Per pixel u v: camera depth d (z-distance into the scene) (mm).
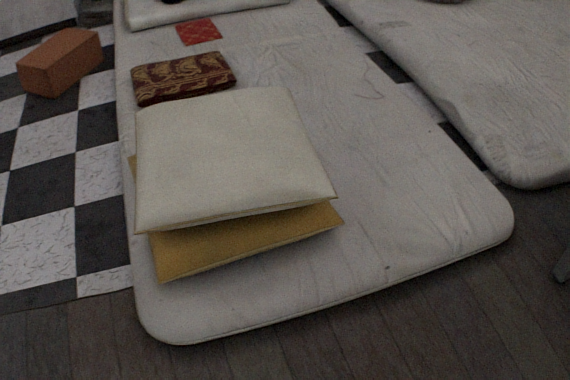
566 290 1000
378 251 999
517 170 1208
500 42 1757
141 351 913
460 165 1199
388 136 1282
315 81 1476
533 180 1201
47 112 1546
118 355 902
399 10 1923
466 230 1037
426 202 1100
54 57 1566
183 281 943
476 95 1444
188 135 916
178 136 915
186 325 877
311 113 1350
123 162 1231
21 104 1597
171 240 892
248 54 1607
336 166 1190
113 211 1201
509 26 1894
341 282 951
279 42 1674
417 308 990
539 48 1754
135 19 1747
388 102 1400
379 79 1493
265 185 842
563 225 1152
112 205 1216
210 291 927
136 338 934
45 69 1512
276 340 941
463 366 883
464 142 1408
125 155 1239
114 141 1411
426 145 1255
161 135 923
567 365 856
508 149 1249
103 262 1081
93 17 2090
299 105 1378
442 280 1041
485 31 1824
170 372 882
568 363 859
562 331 920
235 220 921
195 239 889
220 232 903
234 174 845
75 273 1054
